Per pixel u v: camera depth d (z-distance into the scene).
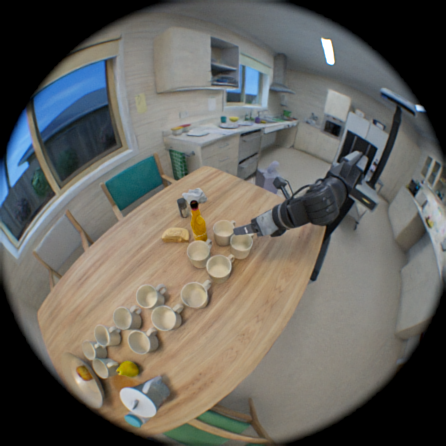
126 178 0.912
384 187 2.103
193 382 0.247
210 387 0.237
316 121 2.910
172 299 0.449
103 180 1.009
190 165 1.338
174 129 1.189
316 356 0.678
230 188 0.862
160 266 0.533
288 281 0.492
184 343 0.346
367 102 1.349
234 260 0.559
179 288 0.479
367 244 1.406
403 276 0.793
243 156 1.744
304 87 2.357
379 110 1.202
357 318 0.809
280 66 1.626
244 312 0.425
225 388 0.235
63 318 0.263
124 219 0.699
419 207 0.763
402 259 1.089
